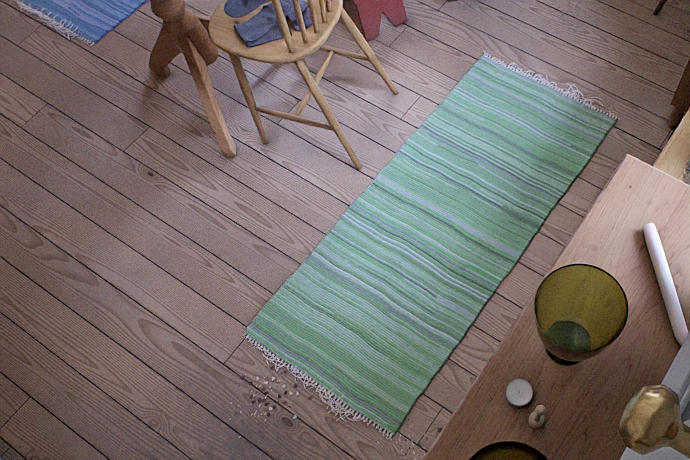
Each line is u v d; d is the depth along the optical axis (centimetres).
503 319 160.5
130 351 158.3
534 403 65.0
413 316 160.5
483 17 203.6
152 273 167.1
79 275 167.2
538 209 173.0
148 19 204.9
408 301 162.3
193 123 187.4
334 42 199.9
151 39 201.4
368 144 183.3
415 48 198.6
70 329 160.8
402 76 193.7
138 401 152.9
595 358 66.8
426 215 172.7
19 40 202.5
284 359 156.2
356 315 160.9
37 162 182.2
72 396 153.7
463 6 205.7
